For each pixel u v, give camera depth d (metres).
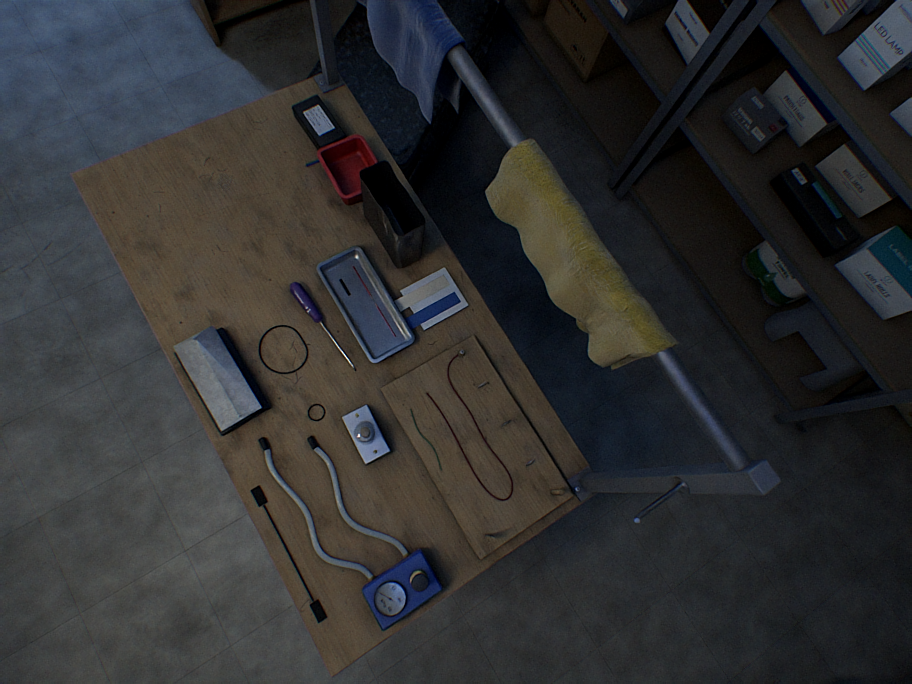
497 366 1.028
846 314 1.557
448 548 0.935
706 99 1.697
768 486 0.514
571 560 1.781
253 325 0.995
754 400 1.998
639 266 2.086
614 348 0.605
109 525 1.656
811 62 1.282
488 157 2.134
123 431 1.728
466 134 2.149
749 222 2.050
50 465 1.680
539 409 1.016
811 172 1.670
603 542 1.807
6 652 1.549
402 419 0.970
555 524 1.804
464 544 0.940
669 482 0.669
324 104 1.094
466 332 1.038
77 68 2.029
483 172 2.114
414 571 0.879
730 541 1.856
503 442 0.980
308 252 1.043
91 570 1.621
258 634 1.627
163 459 1.720
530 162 0.589
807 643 1.800
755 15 1.338
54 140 1.948
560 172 2.153
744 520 1.880
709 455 1.925
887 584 1.880
